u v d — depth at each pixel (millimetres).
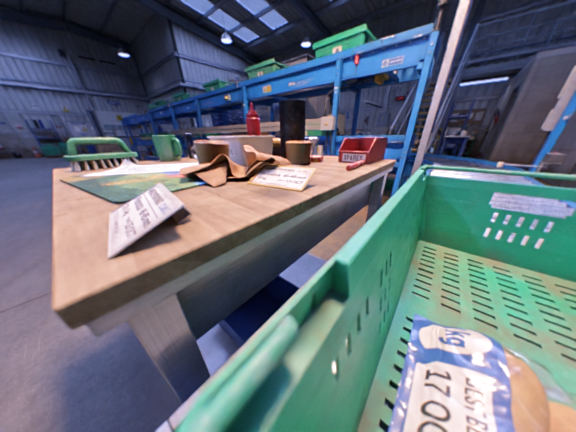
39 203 2729
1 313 1008
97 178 411
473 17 6382
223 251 182
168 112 4616
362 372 163
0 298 1104
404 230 264
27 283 1216
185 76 9217
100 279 123
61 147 9196
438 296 317
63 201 277
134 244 163
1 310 1026
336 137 2108
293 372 78
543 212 690
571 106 1175
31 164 6975
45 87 9399
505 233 386
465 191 412
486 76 5846
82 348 836
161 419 622
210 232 182
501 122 5347
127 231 164
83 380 725
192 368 214
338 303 110
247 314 761
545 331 259
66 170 548
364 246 125
